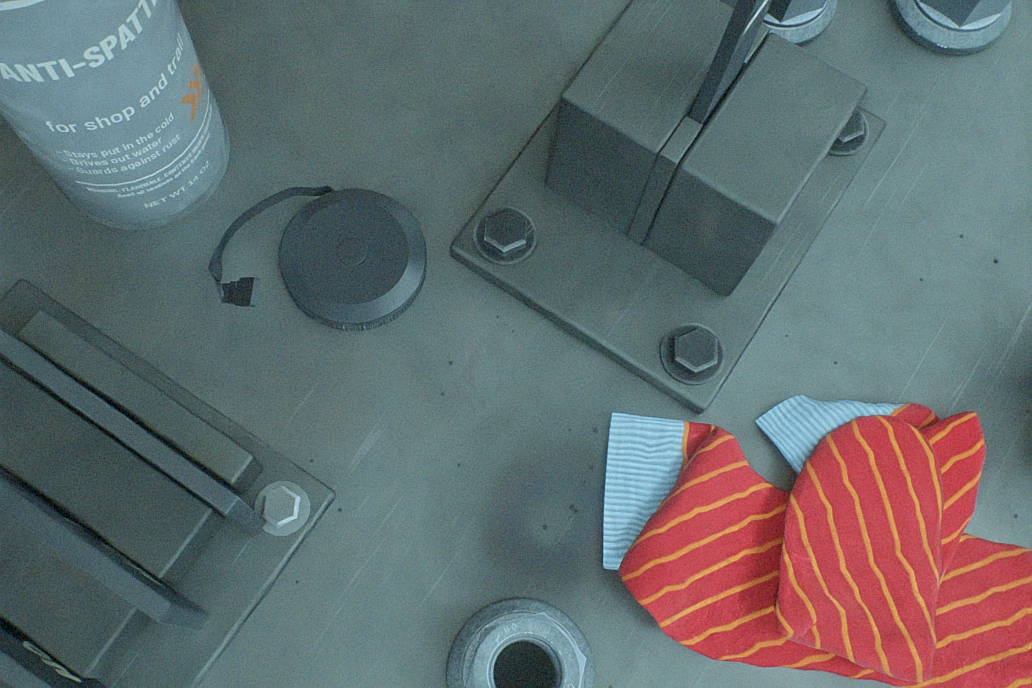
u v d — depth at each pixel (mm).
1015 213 413
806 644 352
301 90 416
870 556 359
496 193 395
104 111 321
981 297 402
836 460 365
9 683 295
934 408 388
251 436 369
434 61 422
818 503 360
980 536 375
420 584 362
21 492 319
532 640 336
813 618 347
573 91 335
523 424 380
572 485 374
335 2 428
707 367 373
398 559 364
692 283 388
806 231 396
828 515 360
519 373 385
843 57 430
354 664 353
